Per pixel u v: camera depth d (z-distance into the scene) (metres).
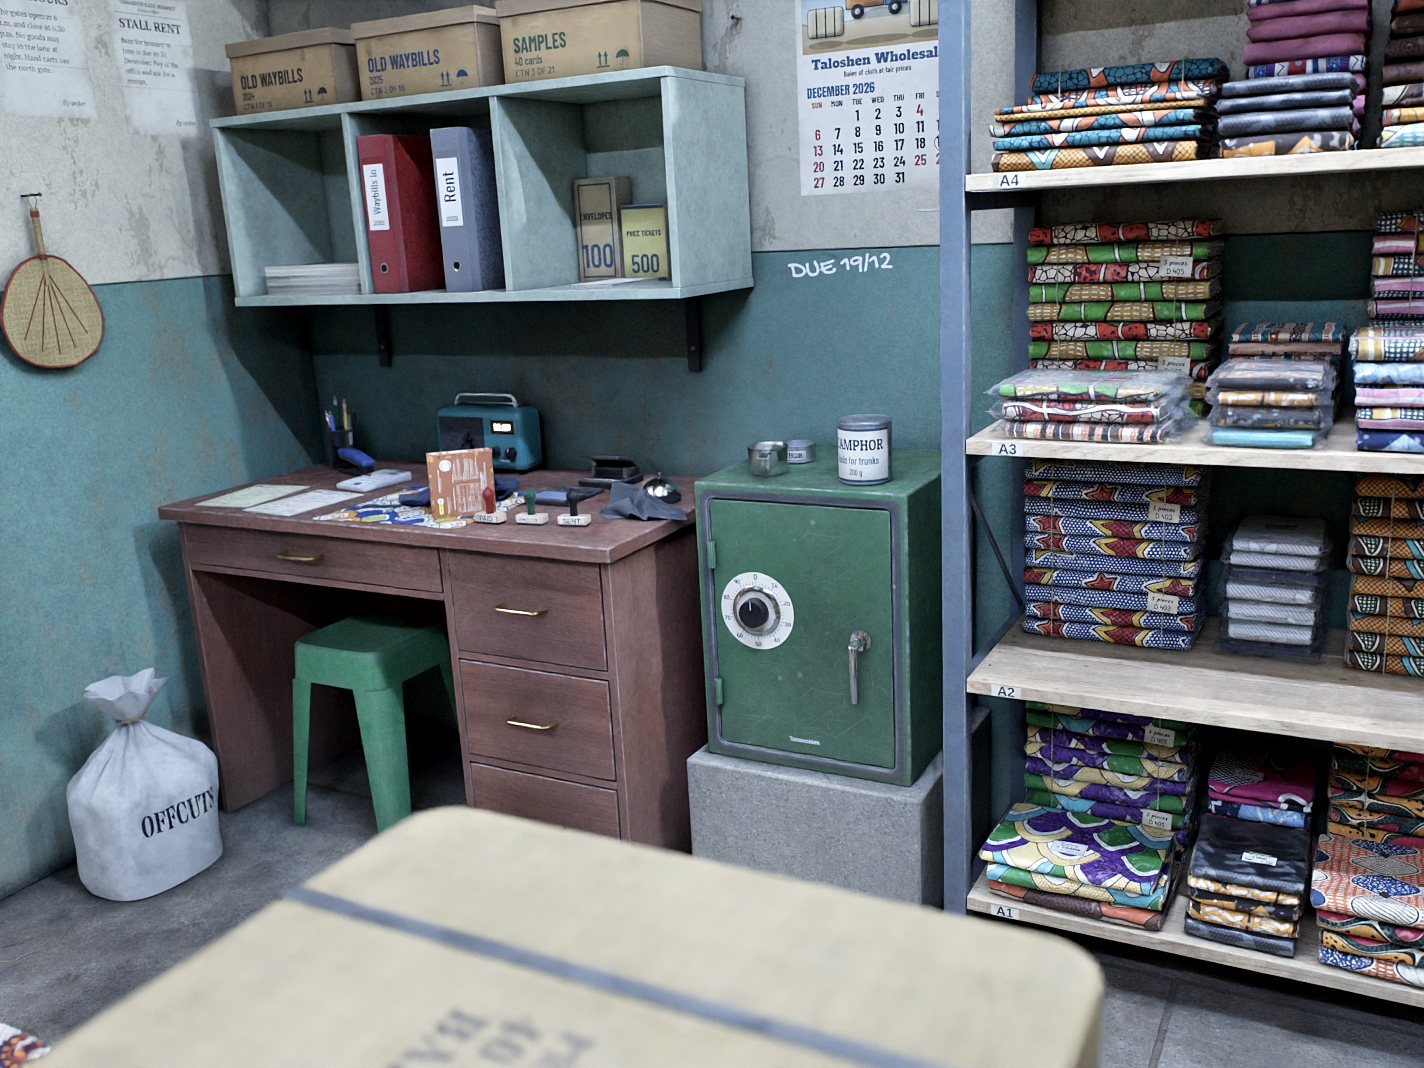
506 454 2.894
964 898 2.194
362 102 2.591
